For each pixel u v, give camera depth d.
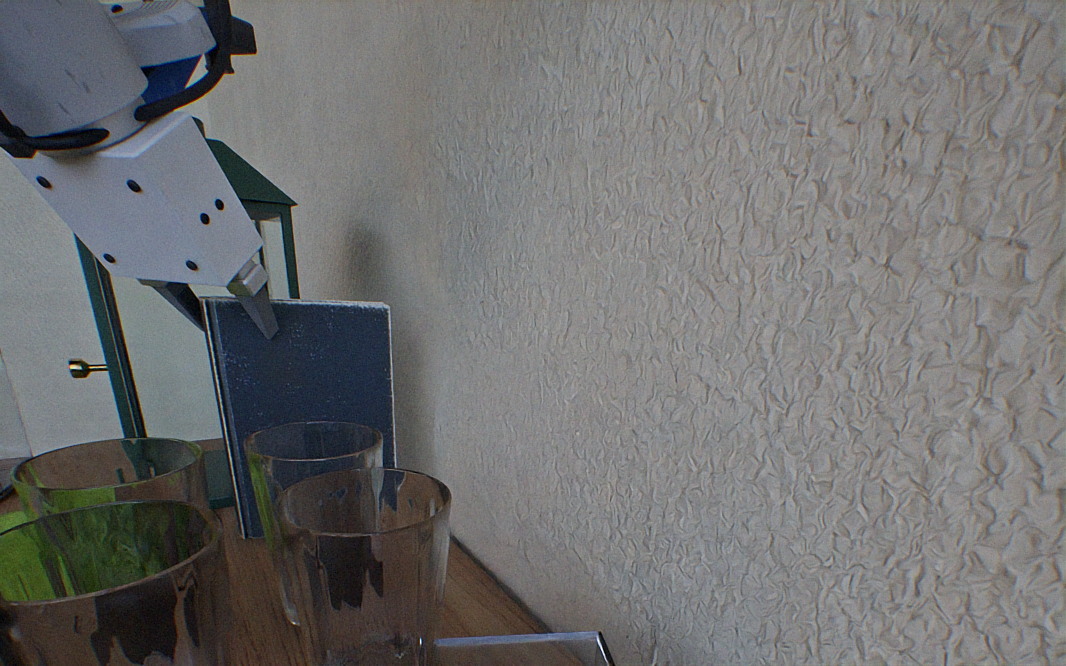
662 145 0.227
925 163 0.153
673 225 0.230
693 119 0.213
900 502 0.174
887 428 0.173
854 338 0.177
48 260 1.317
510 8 0.296
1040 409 0.141
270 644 0.333
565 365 0.309
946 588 0.167
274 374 0.411
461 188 0.374
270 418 0.422
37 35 0.230
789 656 0.218
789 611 0.214
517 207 0.322
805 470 0.199
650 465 0.265
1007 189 0.140
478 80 0.334
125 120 0.271
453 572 0.423
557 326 0.309
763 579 0.222
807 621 0.208
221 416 0.411
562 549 0.344
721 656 0.248
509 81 0.308
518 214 0.323
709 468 0.235
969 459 0.156
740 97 0.195
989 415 0.151
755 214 0.198
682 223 0.226
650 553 0.276
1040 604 0.148
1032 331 0.140
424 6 0.374
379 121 0.473
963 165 0.146
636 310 0.256
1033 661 0.152
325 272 0.706
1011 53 0.135
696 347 0.230
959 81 0.144
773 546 0.215
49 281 1.331
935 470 0.164
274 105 0.784
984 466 0.154
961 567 0.162
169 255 0.317
